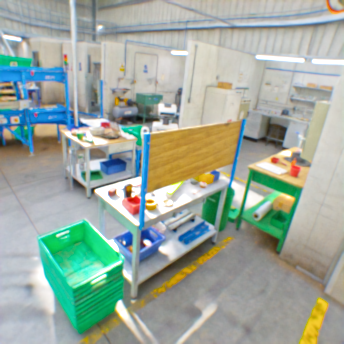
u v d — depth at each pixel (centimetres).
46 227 272.2
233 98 539.2
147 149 143.8
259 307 201.5
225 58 570.3
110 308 179.9
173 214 207.1
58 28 1093.3
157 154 155.1
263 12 683.8
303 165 287.7
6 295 190.2
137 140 384.1
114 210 185.0
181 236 246.4
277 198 316.1
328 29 585.2
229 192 301.9
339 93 190.9
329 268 222.2
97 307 165.6
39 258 228.4
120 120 767.2
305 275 239.7
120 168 380.3
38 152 480.0
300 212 233.9
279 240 290.6
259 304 204.3
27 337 164.9
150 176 157.5
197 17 849.4
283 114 673.7
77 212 305.5
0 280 201.8
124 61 744.0
